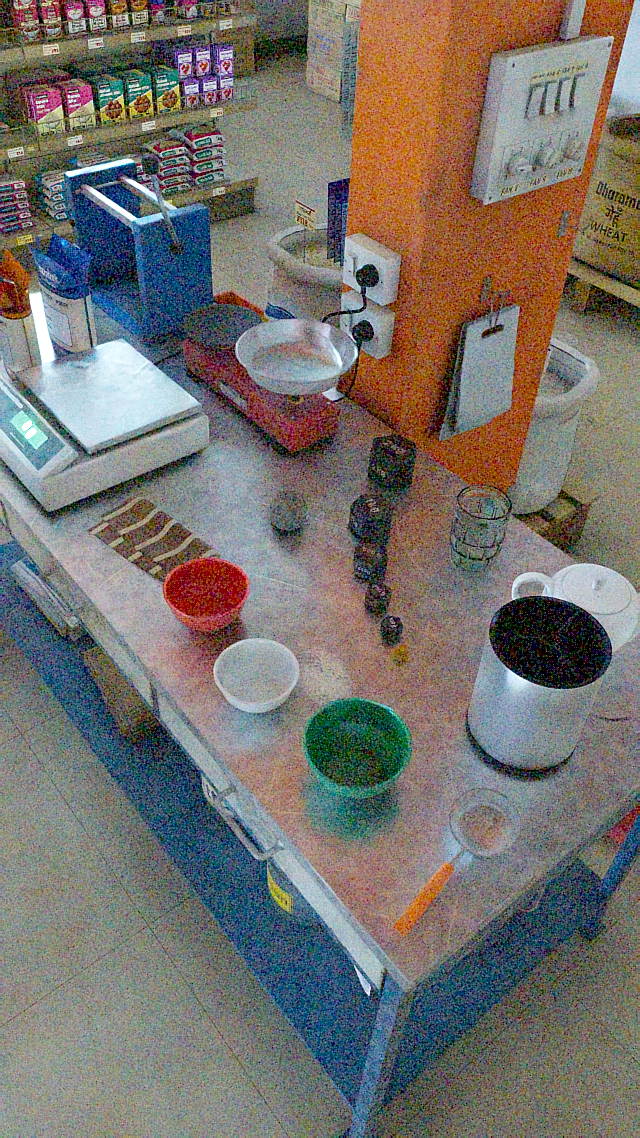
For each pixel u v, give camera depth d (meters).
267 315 2.374
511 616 1.176
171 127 4.296
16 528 1.644
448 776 1.188
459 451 1.977
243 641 1.269
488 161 1.459
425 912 1.052
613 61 1.562
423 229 1.502
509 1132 1.610
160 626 1.357
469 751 1.218
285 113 5.587
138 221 1.774
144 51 4.007
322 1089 1.646
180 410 1.589
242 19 3.830
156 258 1.828
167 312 1.922
